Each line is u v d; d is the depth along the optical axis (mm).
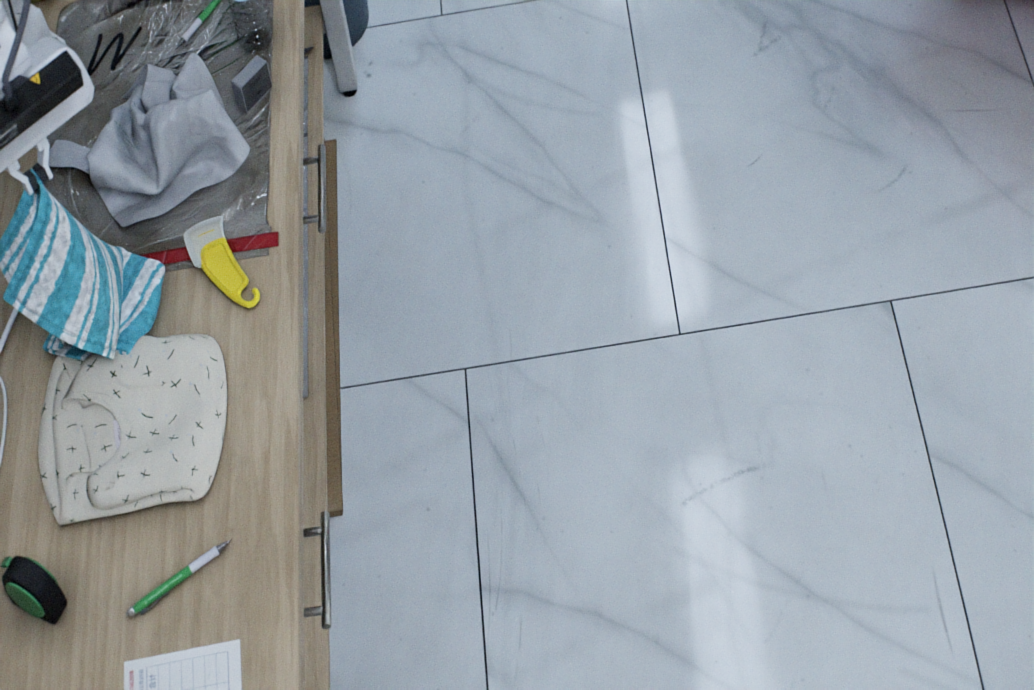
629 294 2975
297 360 2010
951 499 2678
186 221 2152
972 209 3004
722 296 2952
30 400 2017
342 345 2977
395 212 3138
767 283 2958
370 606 2680
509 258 3048
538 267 3030
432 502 2777
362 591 2696
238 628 1814
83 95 1816
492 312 2984
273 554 1862
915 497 2688
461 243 3080
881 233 2994
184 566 1865
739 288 2958
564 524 2728
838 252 2980
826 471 2733
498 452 2819
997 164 3057
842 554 2645
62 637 1828
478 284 3022
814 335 2886
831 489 2713
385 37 3403
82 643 1822
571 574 2676
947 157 3078
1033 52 3205
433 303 3009
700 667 2562
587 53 3318
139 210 2152
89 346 1940
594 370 2892
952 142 3097
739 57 3271
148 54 2335
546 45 3342
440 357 2941
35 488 1944
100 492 1900
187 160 2185
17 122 1641
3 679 1805
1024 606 2559
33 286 1881
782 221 3032
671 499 2734
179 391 1984
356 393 2916
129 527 1901
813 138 3136
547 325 2956
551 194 3123
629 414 2834
